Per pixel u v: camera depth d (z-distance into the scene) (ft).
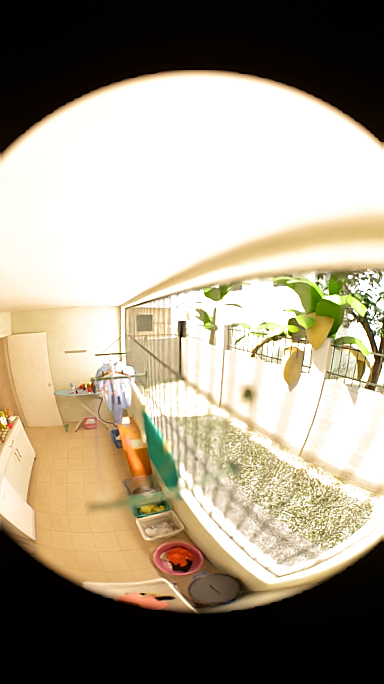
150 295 4.024
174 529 3.770
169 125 0.205
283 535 3.029
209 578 1.036
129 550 2.341
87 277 2.236
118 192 0.551
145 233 1.071
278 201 0.601
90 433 9.150
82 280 2.387
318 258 0.883
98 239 1.047
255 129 0.199
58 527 1.988
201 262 1.852
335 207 0.476
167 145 0.303
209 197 0.658
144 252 1.481
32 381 7.681
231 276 1.805
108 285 3.125
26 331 7.609
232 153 0.340
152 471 6.451
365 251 0.542
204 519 2.479
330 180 0.317
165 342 21.467
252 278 1.666
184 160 0.393
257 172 0.427
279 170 0.380
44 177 0.247
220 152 0.342
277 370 10.160
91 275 2.152
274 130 0.181
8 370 6.564
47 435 7.438
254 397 1.652
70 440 7.864
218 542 1.818
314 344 7.491
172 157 0.372
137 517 3.702
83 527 2.667
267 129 0.186
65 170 0.276
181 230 1.056
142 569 1.556
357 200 0.338
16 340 6.807
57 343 8.975
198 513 2.664
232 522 4.310
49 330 8.570
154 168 0.427
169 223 0.945
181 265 1.990
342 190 0.335
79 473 5.620
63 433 8.269
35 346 7.730
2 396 6.478
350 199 0.361
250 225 0.917
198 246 1.367
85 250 1.206
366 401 5.082
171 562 2.070
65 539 1.585
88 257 1.400
